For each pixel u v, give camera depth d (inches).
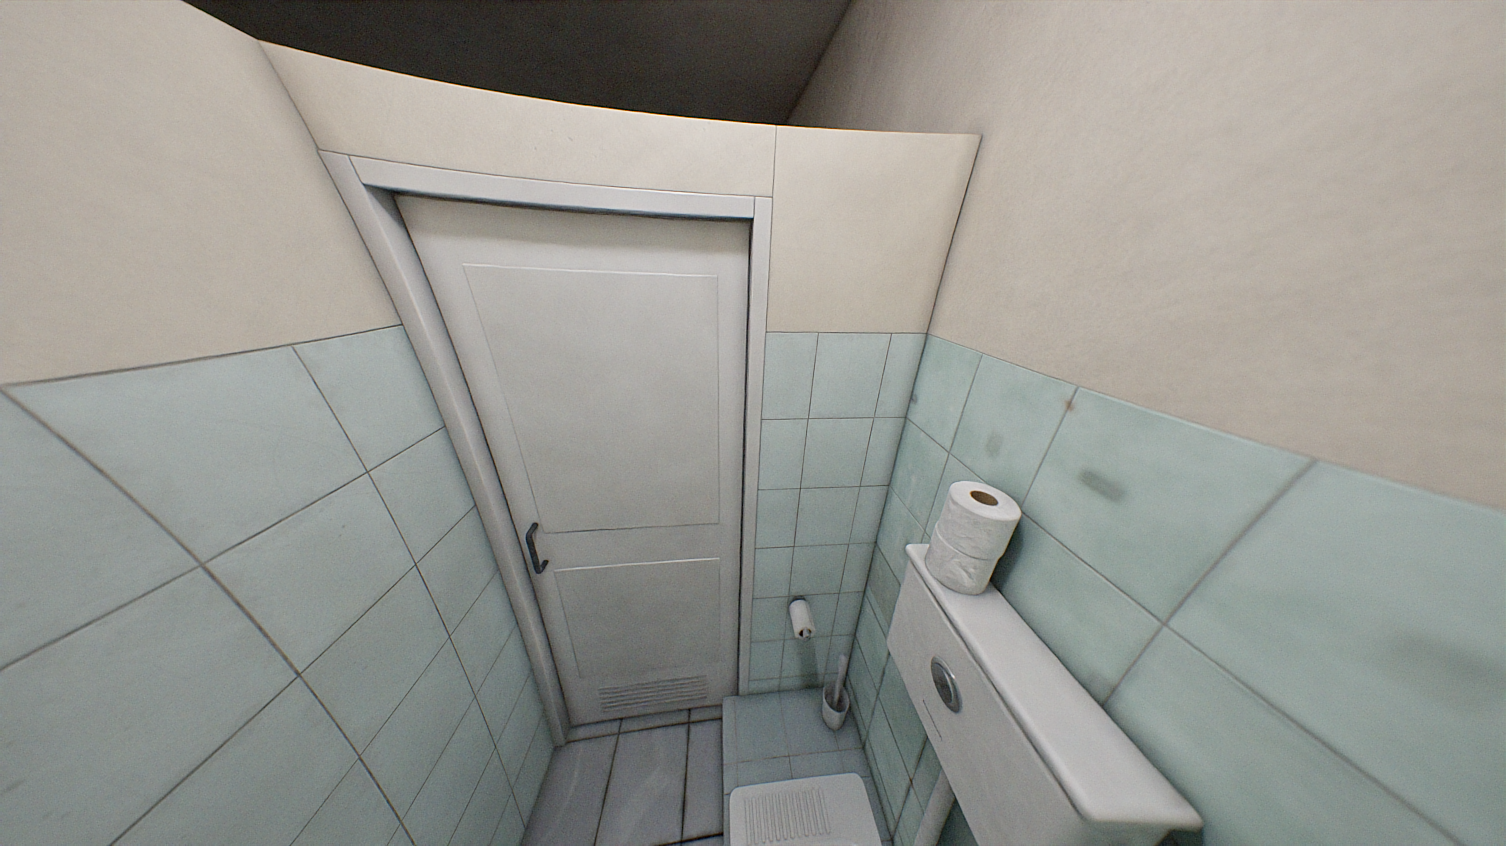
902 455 40.98
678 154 27.50
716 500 44.32
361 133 25.69
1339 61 14.90
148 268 19.28
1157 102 19.09
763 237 30.33
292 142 24.68
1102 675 21.48
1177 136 18.27
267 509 22.60
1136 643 19.81
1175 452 17.85
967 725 25.23
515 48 75.76
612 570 47.41
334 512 25.70
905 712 42.40
